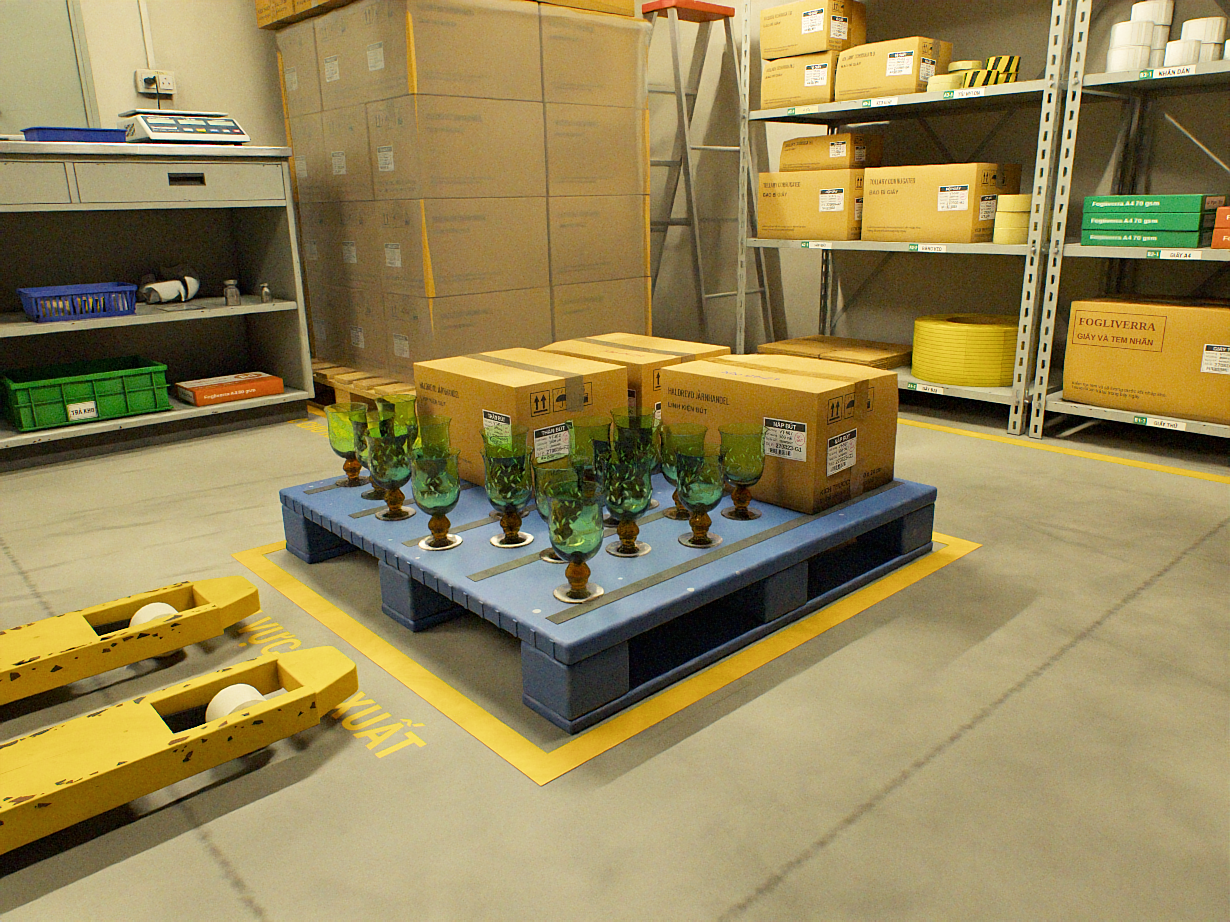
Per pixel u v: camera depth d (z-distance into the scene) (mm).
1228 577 1753
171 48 3169
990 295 3385
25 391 2657
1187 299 2628
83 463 2718
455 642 1561
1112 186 2979
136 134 2829
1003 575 1784
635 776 1188
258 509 2270
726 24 3822
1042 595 1693
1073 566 1820
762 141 4010
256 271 3301
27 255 2971
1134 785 1149
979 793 1140
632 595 1391
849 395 1728
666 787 1165
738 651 1509
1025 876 1000
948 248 2846
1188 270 2889
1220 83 2693
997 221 2746
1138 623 1576
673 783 1173
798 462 1715
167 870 1038
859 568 1778
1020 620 1596
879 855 1037
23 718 1356
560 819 1109
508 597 1394
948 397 3339
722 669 1450
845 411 1729
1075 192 3092
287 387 3265
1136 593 1692
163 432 2919
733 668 1453
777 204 3325
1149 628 1557
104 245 3115
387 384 3104
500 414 1820
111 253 3134
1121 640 1518
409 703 1374
